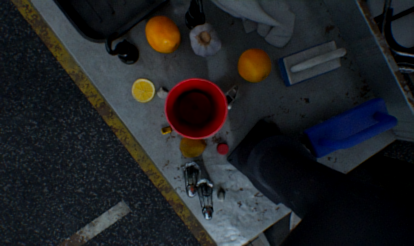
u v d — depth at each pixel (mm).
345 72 399
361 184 165
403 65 1140
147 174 1202
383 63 350
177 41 326
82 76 1109
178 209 1242
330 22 385
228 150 389
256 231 426
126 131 1162
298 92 397
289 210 426
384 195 149
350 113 357
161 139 387
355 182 169
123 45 325
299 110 401
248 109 393
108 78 367
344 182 173
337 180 179
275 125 401
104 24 351
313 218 169
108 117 1145
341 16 365
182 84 291
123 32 342
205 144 372
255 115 396
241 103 391
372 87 400
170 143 390
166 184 1218
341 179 178
